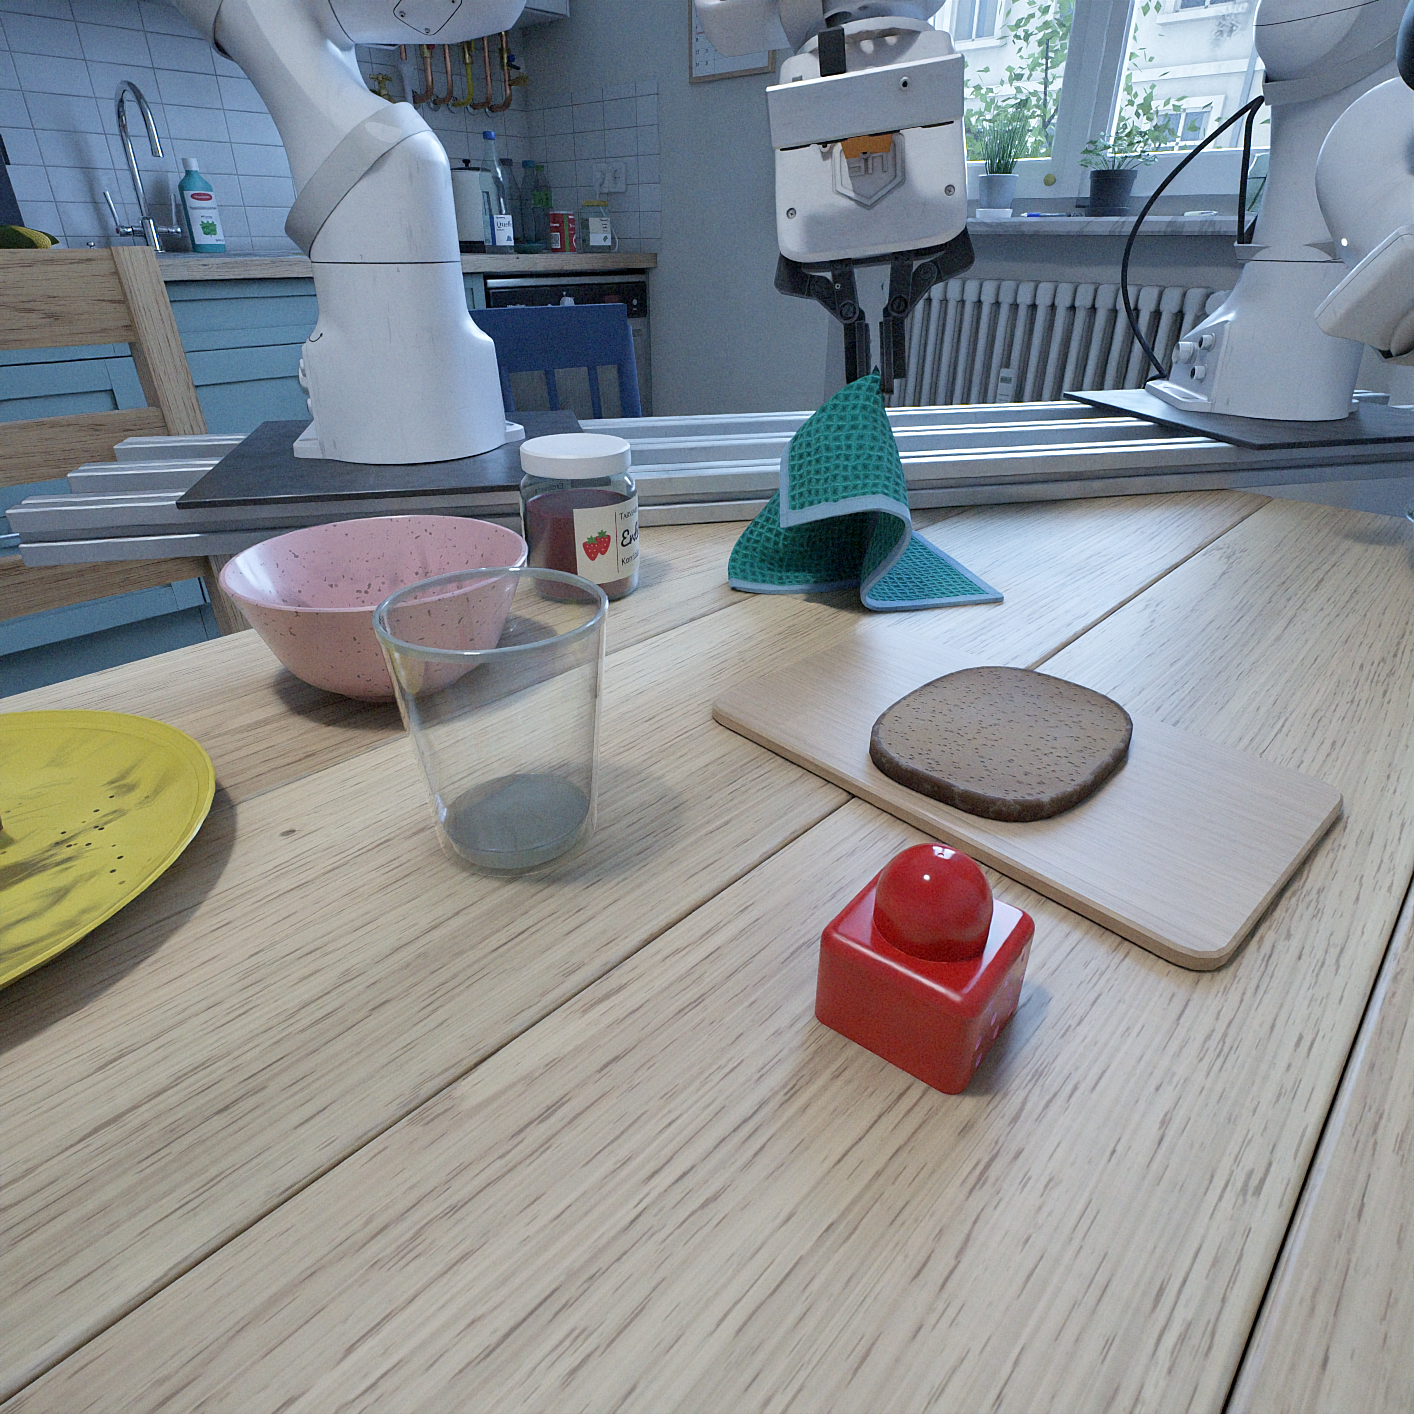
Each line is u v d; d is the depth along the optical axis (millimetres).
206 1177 217
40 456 771
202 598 2152
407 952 285
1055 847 322
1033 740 374
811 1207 211
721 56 2372
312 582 473
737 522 712
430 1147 224
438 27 594
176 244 2357
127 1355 182
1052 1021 261
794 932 294
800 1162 221
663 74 2535
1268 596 571
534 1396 176
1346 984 275
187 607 2134
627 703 437
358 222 619
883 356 495
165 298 803
